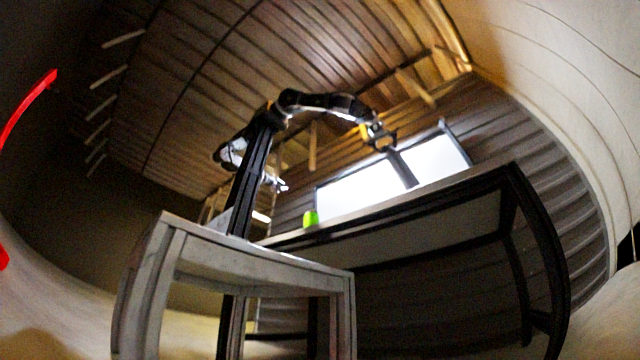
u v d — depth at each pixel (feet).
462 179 1.621
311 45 7.419
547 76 1.948
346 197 5.736
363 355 3.283
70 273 7.357
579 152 1.922
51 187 8.180
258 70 8.565
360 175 5.839
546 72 1.898
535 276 2.085
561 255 0.755
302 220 7.153
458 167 3.926
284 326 5.021
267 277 0.929
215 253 0.799
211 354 2.907
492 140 3.897
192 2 5.349
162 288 0.567
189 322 7.417
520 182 1.273
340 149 7.827
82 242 9.200
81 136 10.971
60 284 3.047
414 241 2.868
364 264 3.965
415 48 7.311
